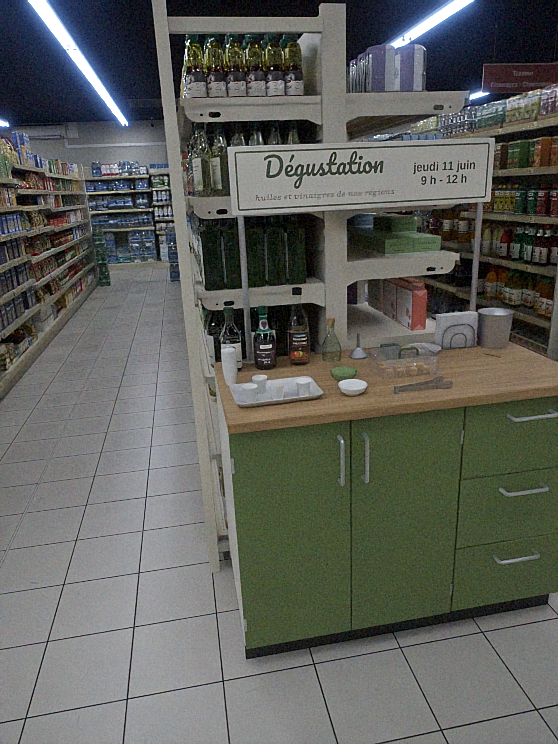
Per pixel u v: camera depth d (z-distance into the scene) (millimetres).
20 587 2196
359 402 1541
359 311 2556
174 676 1758
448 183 1866
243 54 1838
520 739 1510
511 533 1767
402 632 1887
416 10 4868
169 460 3183
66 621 2008
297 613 1711
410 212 6079
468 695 1645
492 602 1847
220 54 1753
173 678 1751
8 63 6051
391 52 2036
